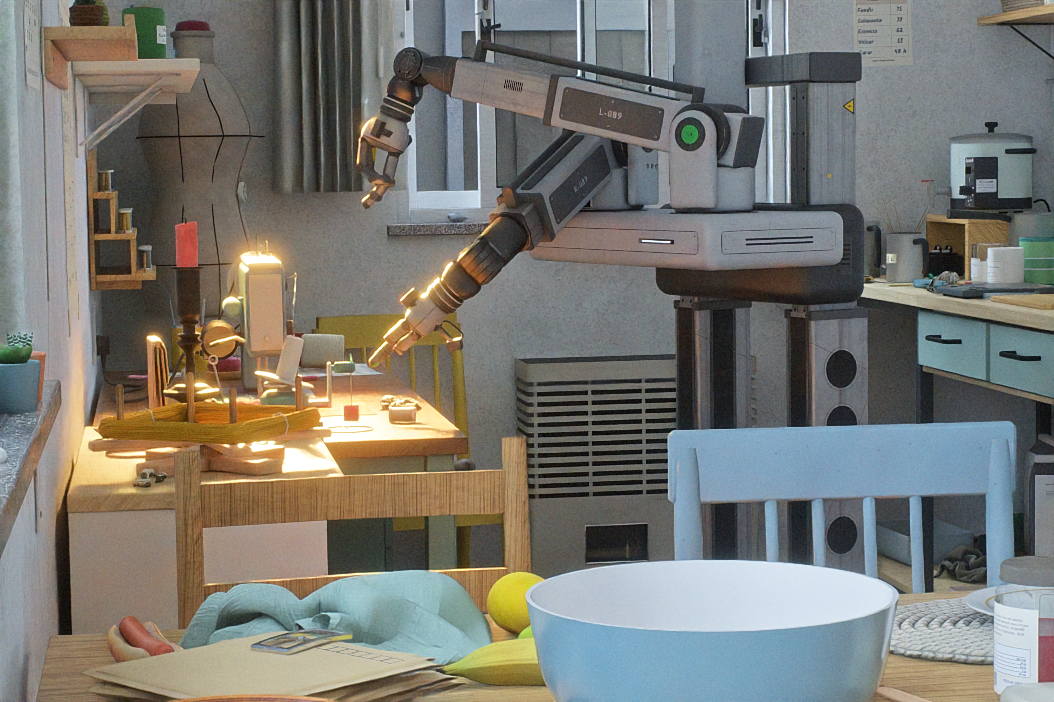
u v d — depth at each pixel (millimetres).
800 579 1729
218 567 2720
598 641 1524
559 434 5304
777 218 3636
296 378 2934
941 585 4966
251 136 4955
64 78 3070
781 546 5568
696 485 2552
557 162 3863
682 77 3884
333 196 5315
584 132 3789
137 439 2819
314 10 5173
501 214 3758
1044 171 5605
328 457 2991
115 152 5222
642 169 3951
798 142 3799
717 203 3659
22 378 1923
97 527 2692
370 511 2494
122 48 2883
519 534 2508
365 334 5276
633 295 5455
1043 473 4905
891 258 5184
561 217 3821
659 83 3747
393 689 1728
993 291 4548
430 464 3541
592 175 3896
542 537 5286
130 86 4265
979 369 4454
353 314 5345
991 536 2586
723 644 1493
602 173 3923
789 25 5466
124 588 2703
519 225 3745
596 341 5449
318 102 5142
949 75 5544
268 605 1952
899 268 5172
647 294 5461
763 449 2561
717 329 4112
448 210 5391
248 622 1968
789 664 1504
